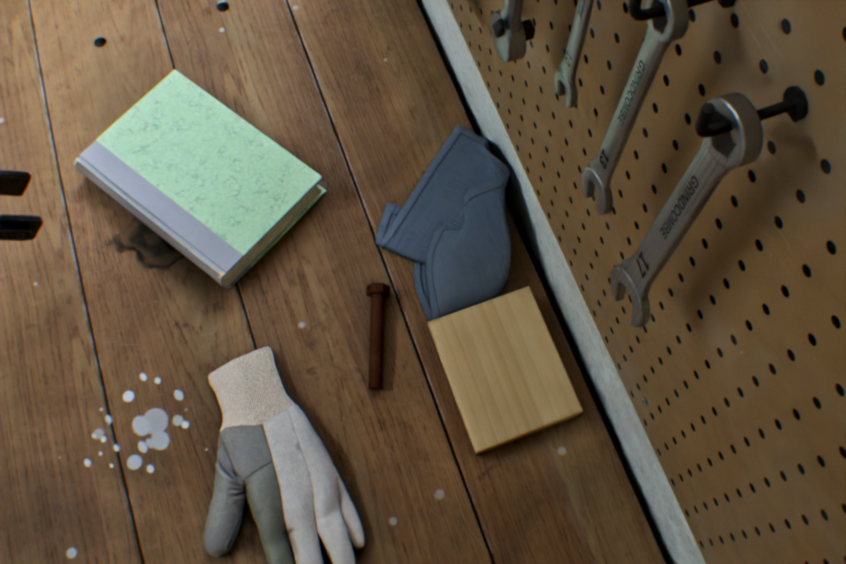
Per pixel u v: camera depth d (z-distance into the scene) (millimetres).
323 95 998
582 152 583
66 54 1008
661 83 426
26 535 783
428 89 1007
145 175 903
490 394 836
